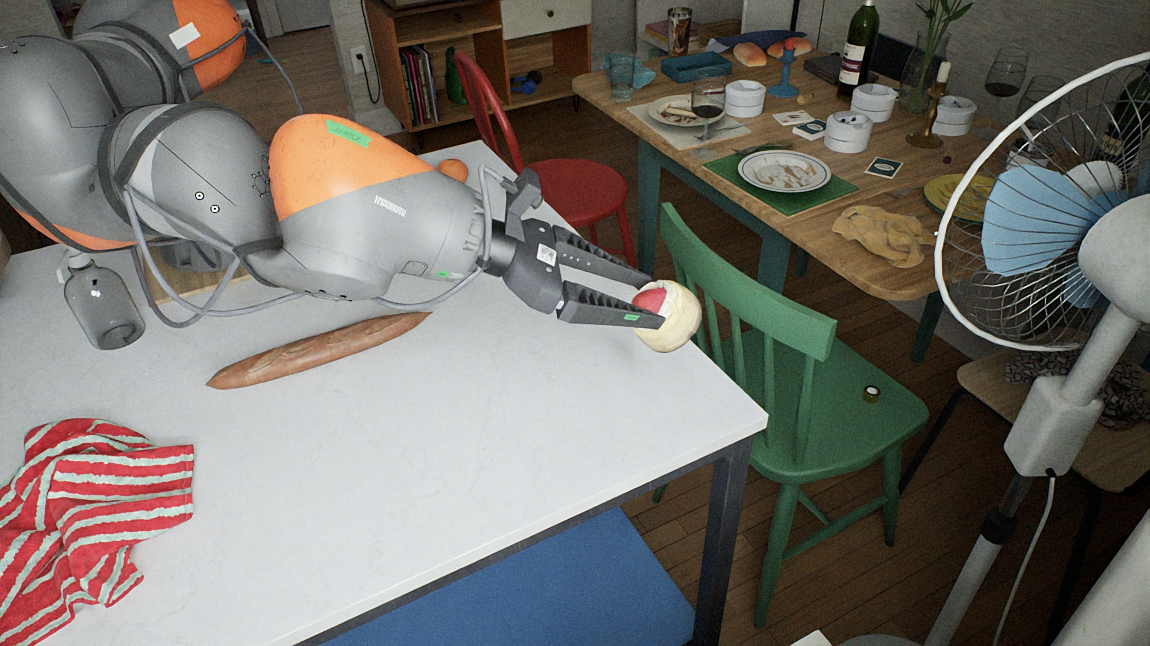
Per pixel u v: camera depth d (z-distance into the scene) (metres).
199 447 0.977
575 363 1.084
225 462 0.955
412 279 1.267
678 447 0.950
